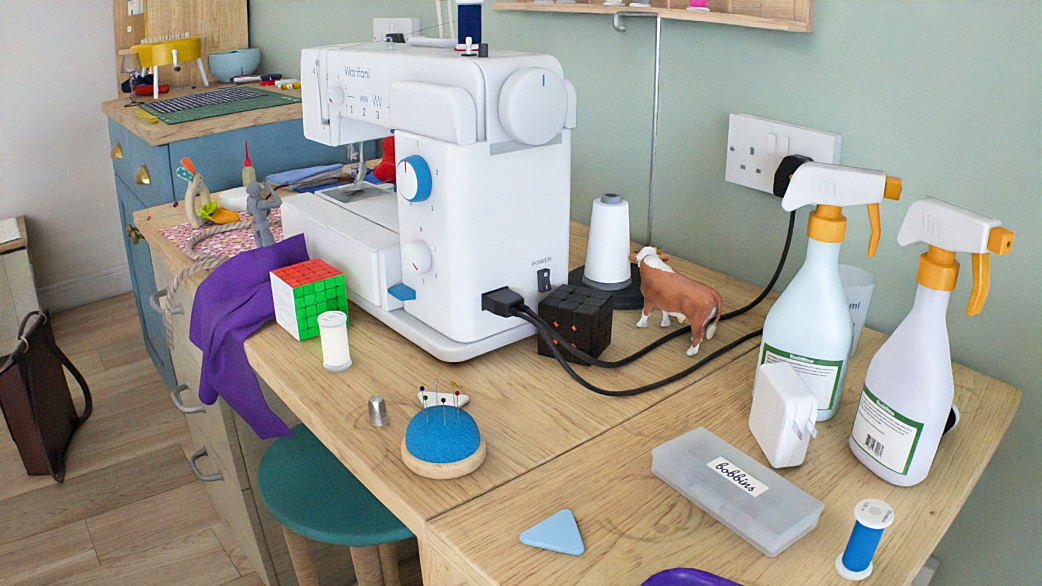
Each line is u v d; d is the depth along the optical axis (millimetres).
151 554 1348
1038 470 624
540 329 631
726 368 684
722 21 765
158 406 1913
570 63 1055
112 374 2066
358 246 756
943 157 658
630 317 793
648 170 995
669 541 463
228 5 1929
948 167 656
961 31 599
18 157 2219
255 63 1877
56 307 2479
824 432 576
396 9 1379
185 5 1840
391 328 766
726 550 451
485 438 581
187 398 1281
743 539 460
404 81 658
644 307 753
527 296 716
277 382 668
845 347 560
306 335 736
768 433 540
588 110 1053
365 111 763
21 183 2257
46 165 2311
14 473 1532
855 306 664
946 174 660
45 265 2416
